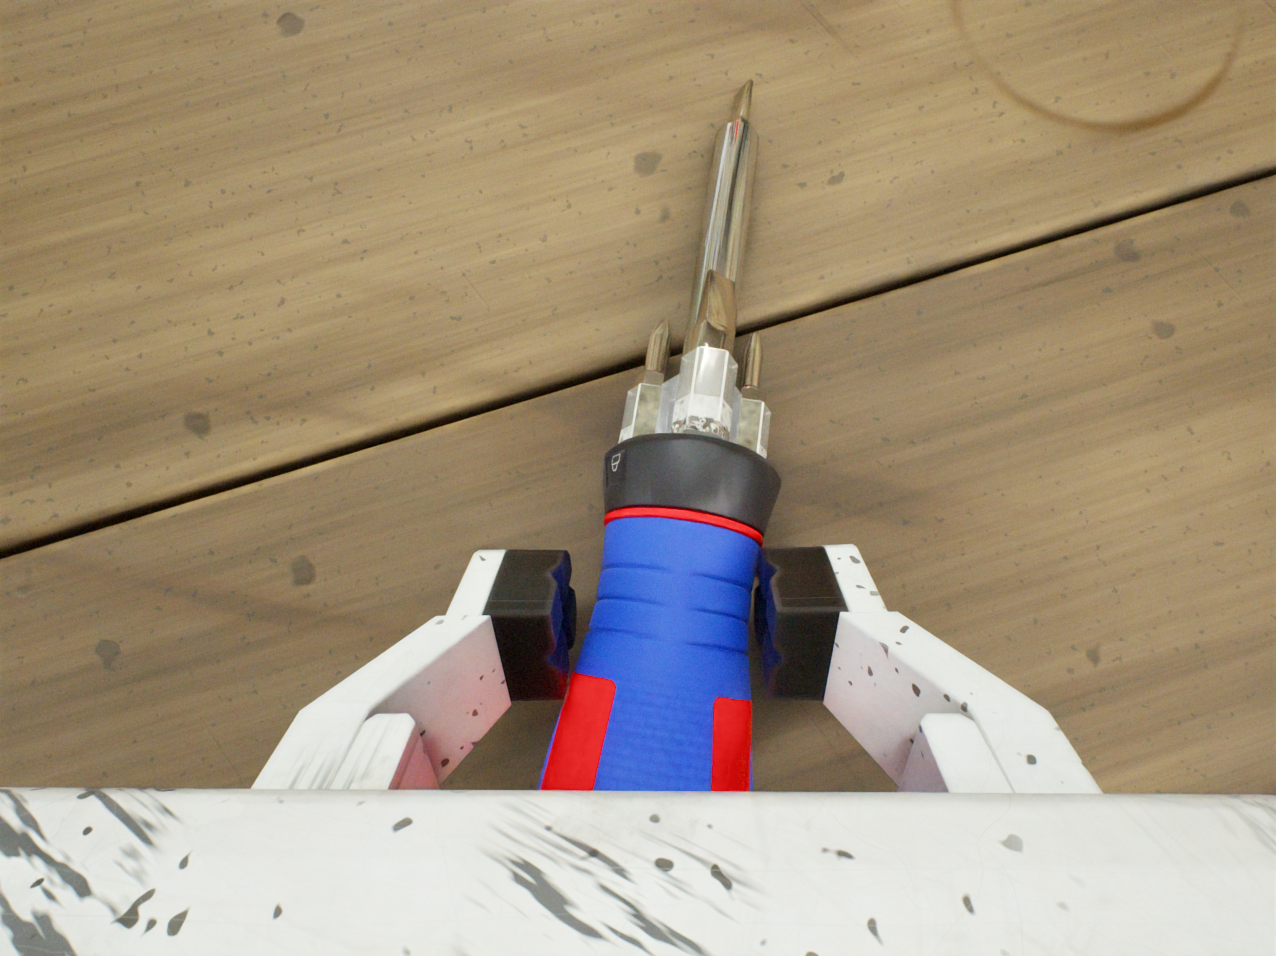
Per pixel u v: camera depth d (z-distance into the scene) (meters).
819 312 0.127
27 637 0.117
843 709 0.083
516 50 0.133
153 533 0.120
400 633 0.117
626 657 0.085
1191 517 0.120
